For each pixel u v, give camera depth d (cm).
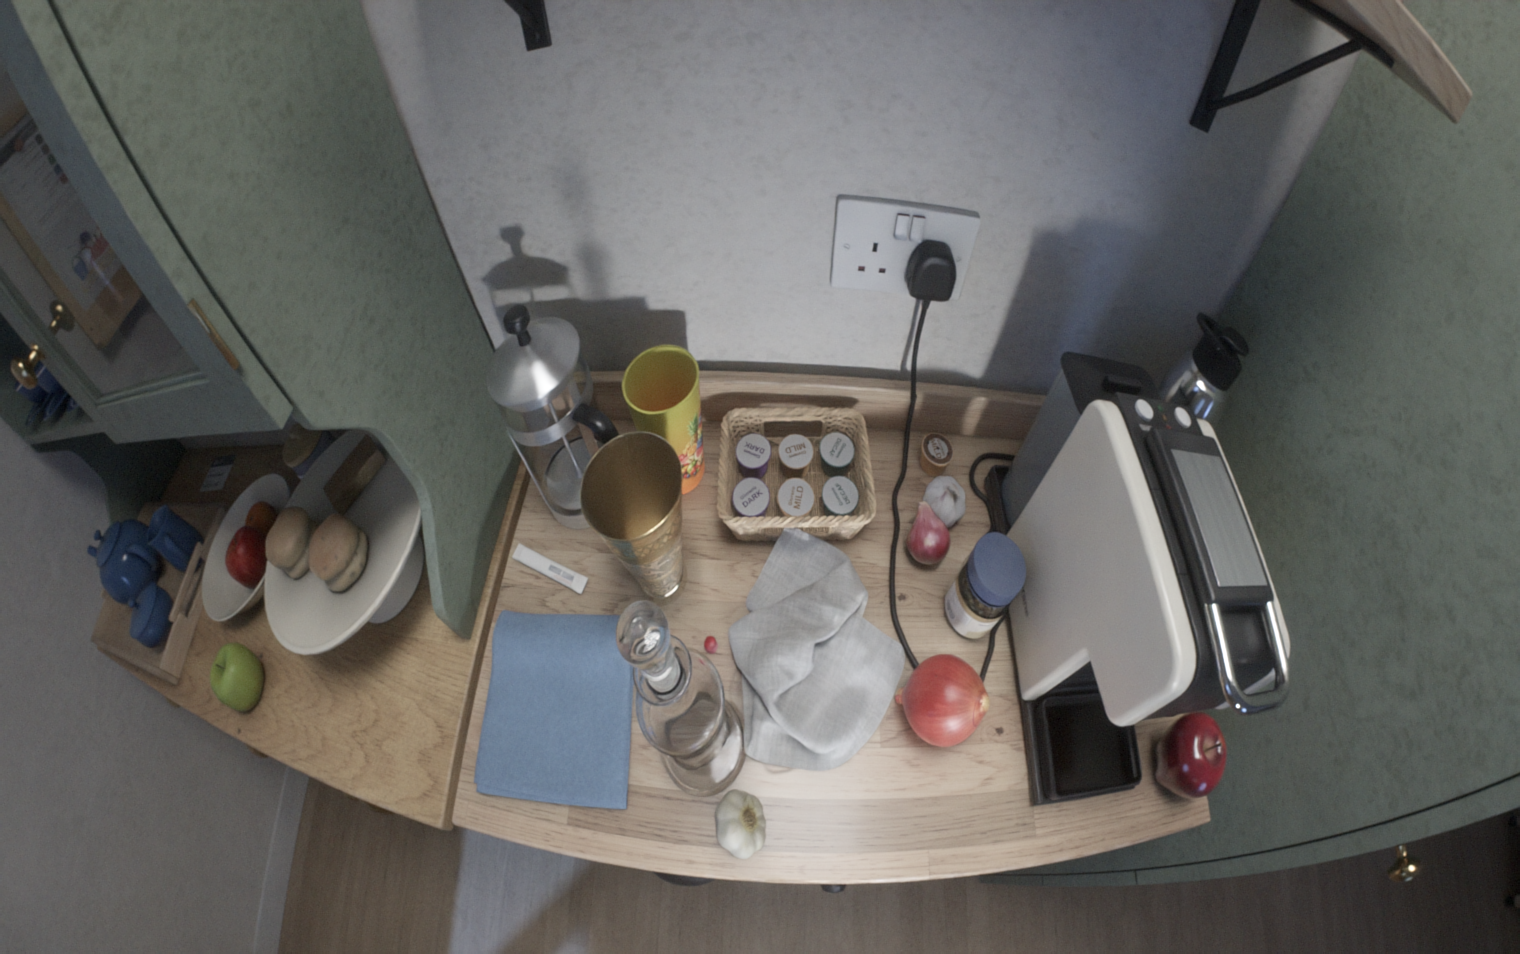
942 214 41.2
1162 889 102.7
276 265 22.4
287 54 18.9
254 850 85.4
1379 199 20.2
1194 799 38.4
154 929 47.4
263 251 21.0
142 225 12.0
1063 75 30.8
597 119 36.3
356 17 23.9
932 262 42.7
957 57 31.5
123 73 8.3
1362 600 24.7
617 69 33.2
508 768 40.0
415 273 38.0
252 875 82.7
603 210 42.9
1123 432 31.2
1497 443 12.2
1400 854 17.9
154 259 13.3
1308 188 27.8
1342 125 22.3
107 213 10.3
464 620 49.5
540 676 44.3
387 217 33.0
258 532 49.7
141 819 51.6
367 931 94.0
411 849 107.1
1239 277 40.2
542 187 40.6
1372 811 20.6
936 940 103.3
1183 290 43.3
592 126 36.7
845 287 48.1
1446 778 14.4
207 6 11.9
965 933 103.6
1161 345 49.4
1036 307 48.5
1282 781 31.3
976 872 37.5
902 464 57.1
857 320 52.2
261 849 88.1
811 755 42.4
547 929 102.3
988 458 58.5
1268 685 35.0
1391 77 16.0
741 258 47.1
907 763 42.3
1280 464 35.0
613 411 59.4
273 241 21.7
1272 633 22.8
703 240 45.6
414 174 35.5
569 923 103.6
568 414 42.1
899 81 33.6
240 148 17.4
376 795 41.4
